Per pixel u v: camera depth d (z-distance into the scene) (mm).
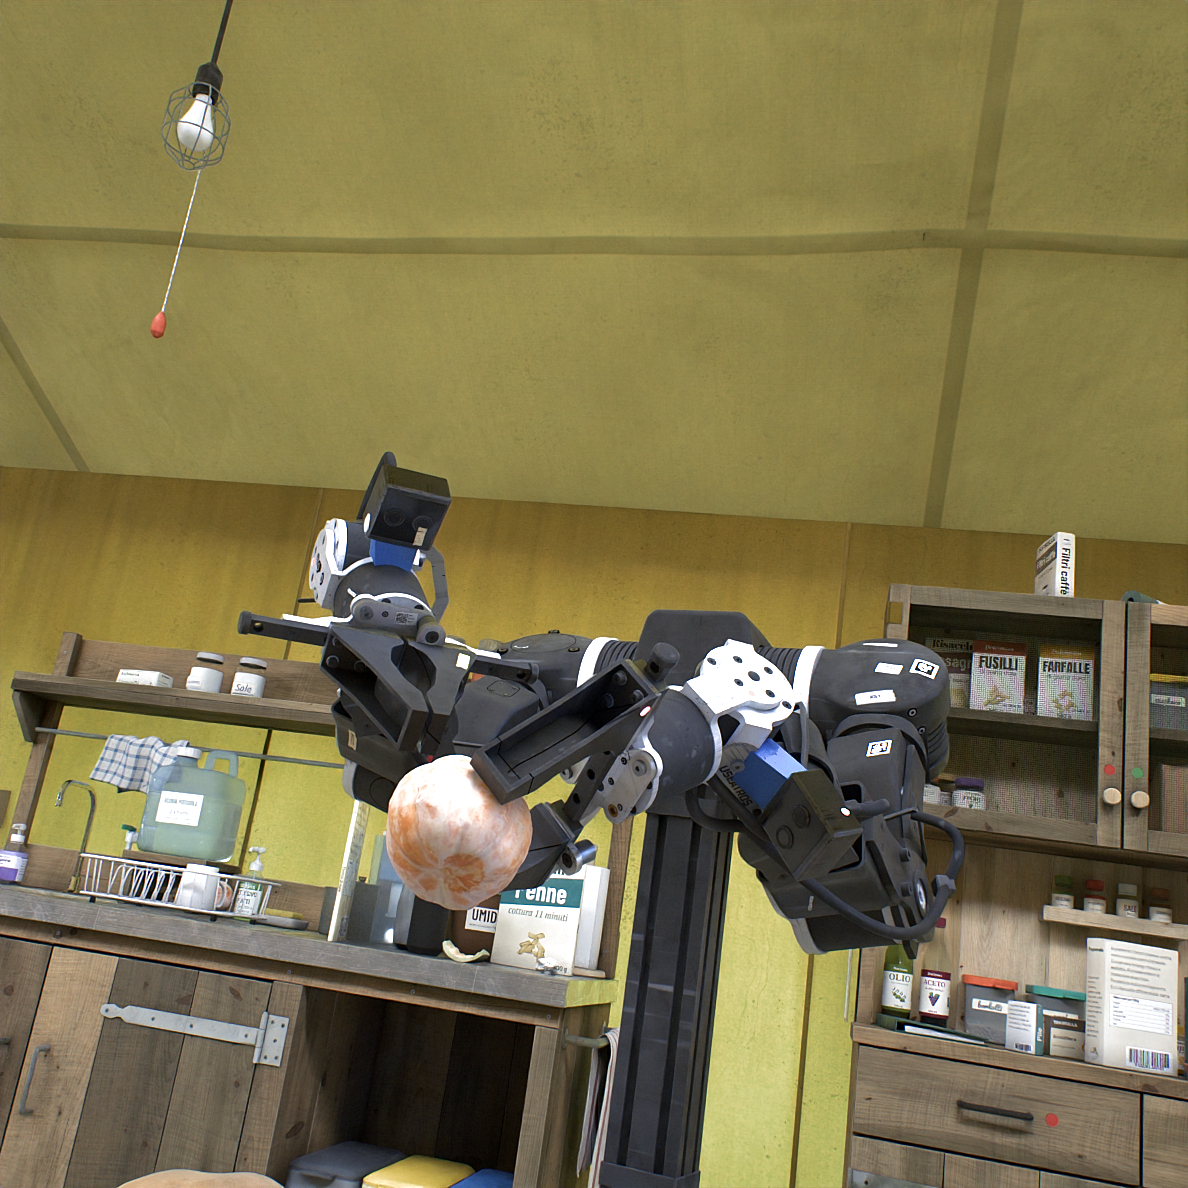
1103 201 2326
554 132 2442
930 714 935
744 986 2842
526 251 2678
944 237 2463
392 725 635
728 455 3029
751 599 3123
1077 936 2670
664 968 963
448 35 2329
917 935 725
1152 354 2556
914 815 832
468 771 535
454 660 679
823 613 3070
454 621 3271
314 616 3363
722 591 3148
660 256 2616
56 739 3416
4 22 2533
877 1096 2268
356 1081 2767
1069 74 2165
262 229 2786
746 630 999
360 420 3225
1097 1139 2176
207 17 2409
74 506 3636
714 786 654
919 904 777
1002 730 2733
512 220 2625
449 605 3288
